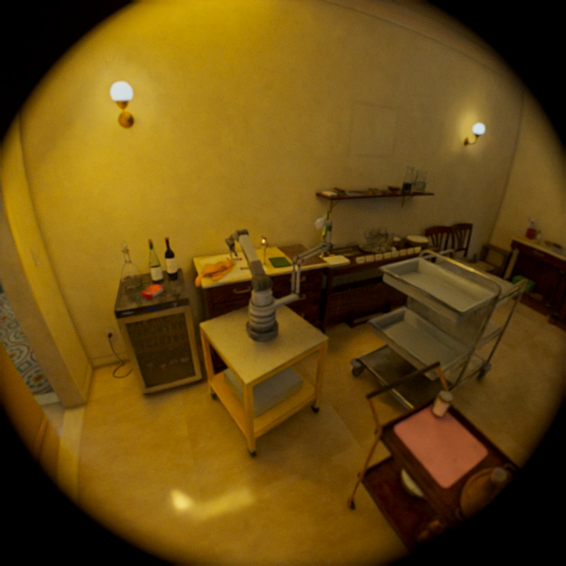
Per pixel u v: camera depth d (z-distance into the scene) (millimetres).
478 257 4045
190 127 1776
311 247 2625
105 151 1625
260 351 1505
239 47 1669
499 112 2927
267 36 1700
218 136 1875
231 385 1799
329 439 1745
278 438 1747
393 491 1186
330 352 2507
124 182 1752
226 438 1732
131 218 1868
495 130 3024
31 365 2144
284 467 1571
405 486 1177
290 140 2097
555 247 2981
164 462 1554
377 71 2120
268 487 1460
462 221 3469
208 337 1628
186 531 1213
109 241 1868
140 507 1294
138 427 1754
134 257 1991
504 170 3432
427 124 2563
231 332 1646
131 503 1305
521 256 3536
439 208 3160
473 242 3801
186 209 2003
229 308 1966
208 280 1832
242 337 1607
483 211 3594
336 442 1725
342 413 1929
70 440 1593
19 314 1425
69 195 1637
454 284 1740
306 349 1529
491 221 3793
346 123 2221
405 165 2669
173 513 1292
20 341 2403
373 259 2460
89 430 1685
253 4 1568
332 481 1495
